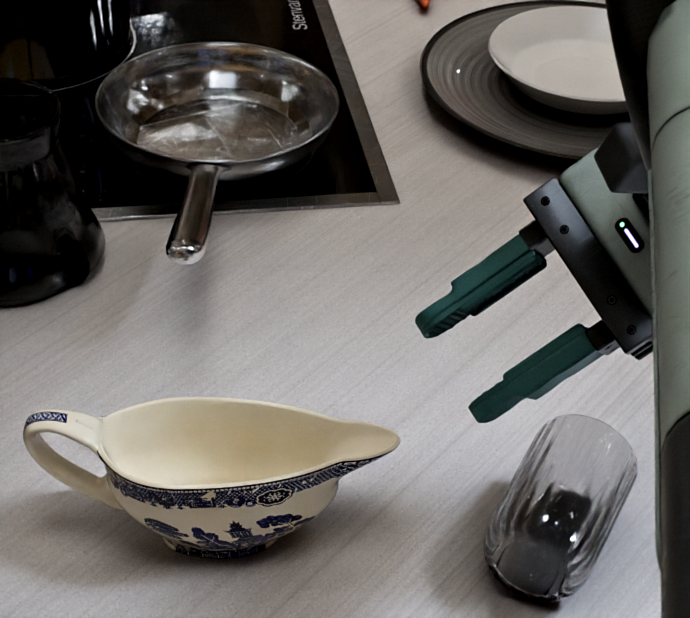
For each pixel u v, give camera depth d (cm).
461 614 83.4
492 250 112.6
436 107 130.0
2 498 89.2
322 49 137.3
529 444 95.1
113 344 101.5
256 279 108.3
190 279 108.0
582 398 99.1
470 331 104.4
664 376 29.5
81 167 119.0
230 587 84.3
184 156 120.1
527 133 125.1
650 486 92.5
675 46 36.4
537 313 106.4
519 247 75.3
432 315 76.5
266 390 98.3
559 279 109.9
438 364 101.3
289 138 123.1
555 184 74.0
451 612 83.5
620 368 101.8
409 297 107.3
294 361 100.9
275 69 128.0
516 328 104.9
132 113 124.1
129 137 121.5
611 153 66.3
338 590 84.5
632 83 38.7
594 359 75.8
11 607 82.5
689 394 28.3
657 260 32.3
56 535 87.0
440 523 89.1
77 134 123.1
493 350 102.8
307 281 108.4
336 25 141.4
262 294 106.9
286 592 84.2
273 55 127.6
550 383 75.1
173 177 115.5
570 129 126.2
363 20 143.1
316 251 111.5
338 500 90.3
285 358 101.1
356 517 89.2
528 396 74.7
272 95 127.8
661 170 33.8
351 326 104.3
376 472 92.4
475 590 84.9
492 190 119.5
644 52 38.3
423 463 93.3
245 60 128.6
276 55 127.5
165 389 98.0
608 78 132.3
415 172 121.2
